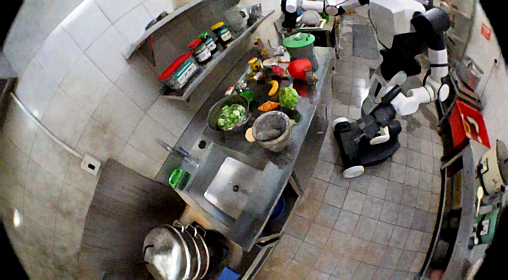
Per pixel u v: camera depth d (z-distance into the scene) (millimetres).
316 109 796
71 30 214
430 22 131
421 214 643
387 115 405
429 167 785
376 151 1062
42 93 183
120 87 550
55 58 197
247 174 941
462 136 376
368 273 643
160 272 431
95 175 469
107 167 546
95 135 485
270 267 1039
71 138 369
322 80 856
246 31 795
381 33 424
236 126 793
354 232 930
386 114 407
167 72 602
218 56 699
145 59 614
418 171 852
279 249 1117
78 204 391
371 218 921
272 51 1289
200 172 914
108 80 485
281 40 1626
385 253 670
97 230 462
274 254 1104
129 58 540
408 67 450
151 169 796
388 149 1009
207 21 827
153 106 734
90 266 333
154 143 787
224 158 1061
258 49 1227
